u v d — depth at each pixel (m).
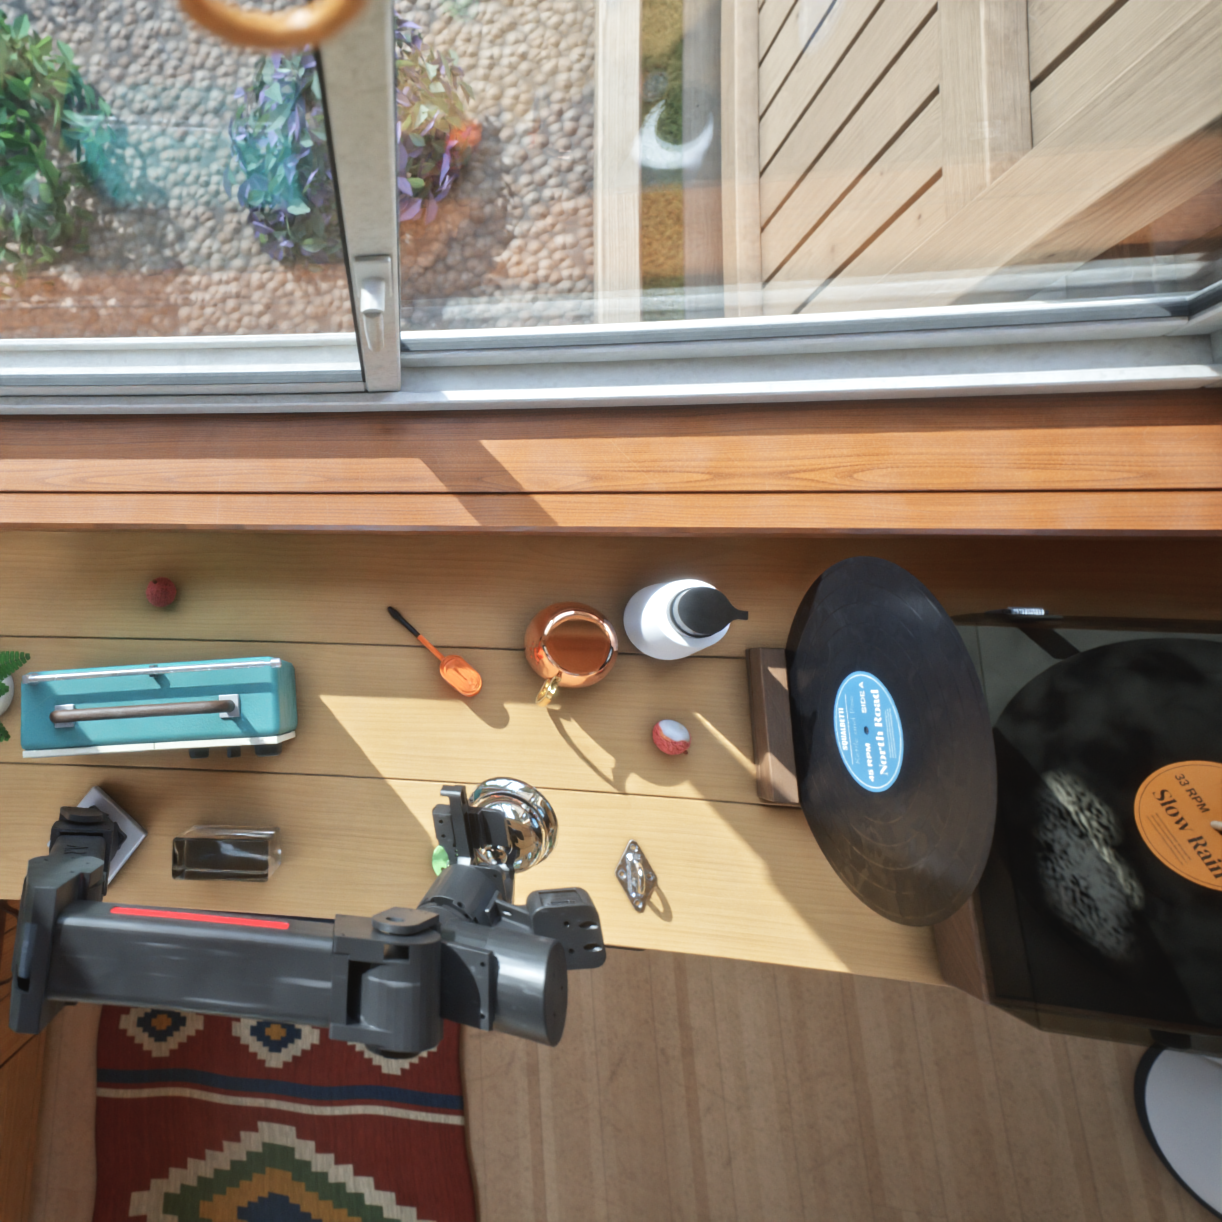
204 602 1.130
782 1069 1.660
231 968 0.624
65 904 0.660
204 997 0.622
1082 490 0.885
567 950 0.703
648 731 1.032
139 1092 1.793
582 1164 1.676
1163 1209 1.572
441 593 1.090
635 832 1.016
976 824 0.727
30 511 1.023
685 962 1.705
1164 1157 1.570
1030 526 0.881
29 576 1.168
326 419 0.993
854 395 0.906
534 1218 1.673
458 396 0.947
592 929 0.699
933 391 0.893
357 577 1.108
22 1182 1.693
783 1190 1.633
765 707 0.982
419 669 1.078
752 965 1.691
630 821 1.019
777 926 0.984
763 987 1.684
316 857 1.058
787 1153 1.641
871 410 0.917
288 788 1.076
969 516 0.889
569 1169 1.678
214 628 1.122
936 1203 1.606
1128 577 1.000
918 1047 1.642
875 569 0.845
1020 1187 1.596
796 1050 1.662
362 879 1.047
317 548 1.121
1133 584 0.998
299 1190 1.726
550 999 0.638
